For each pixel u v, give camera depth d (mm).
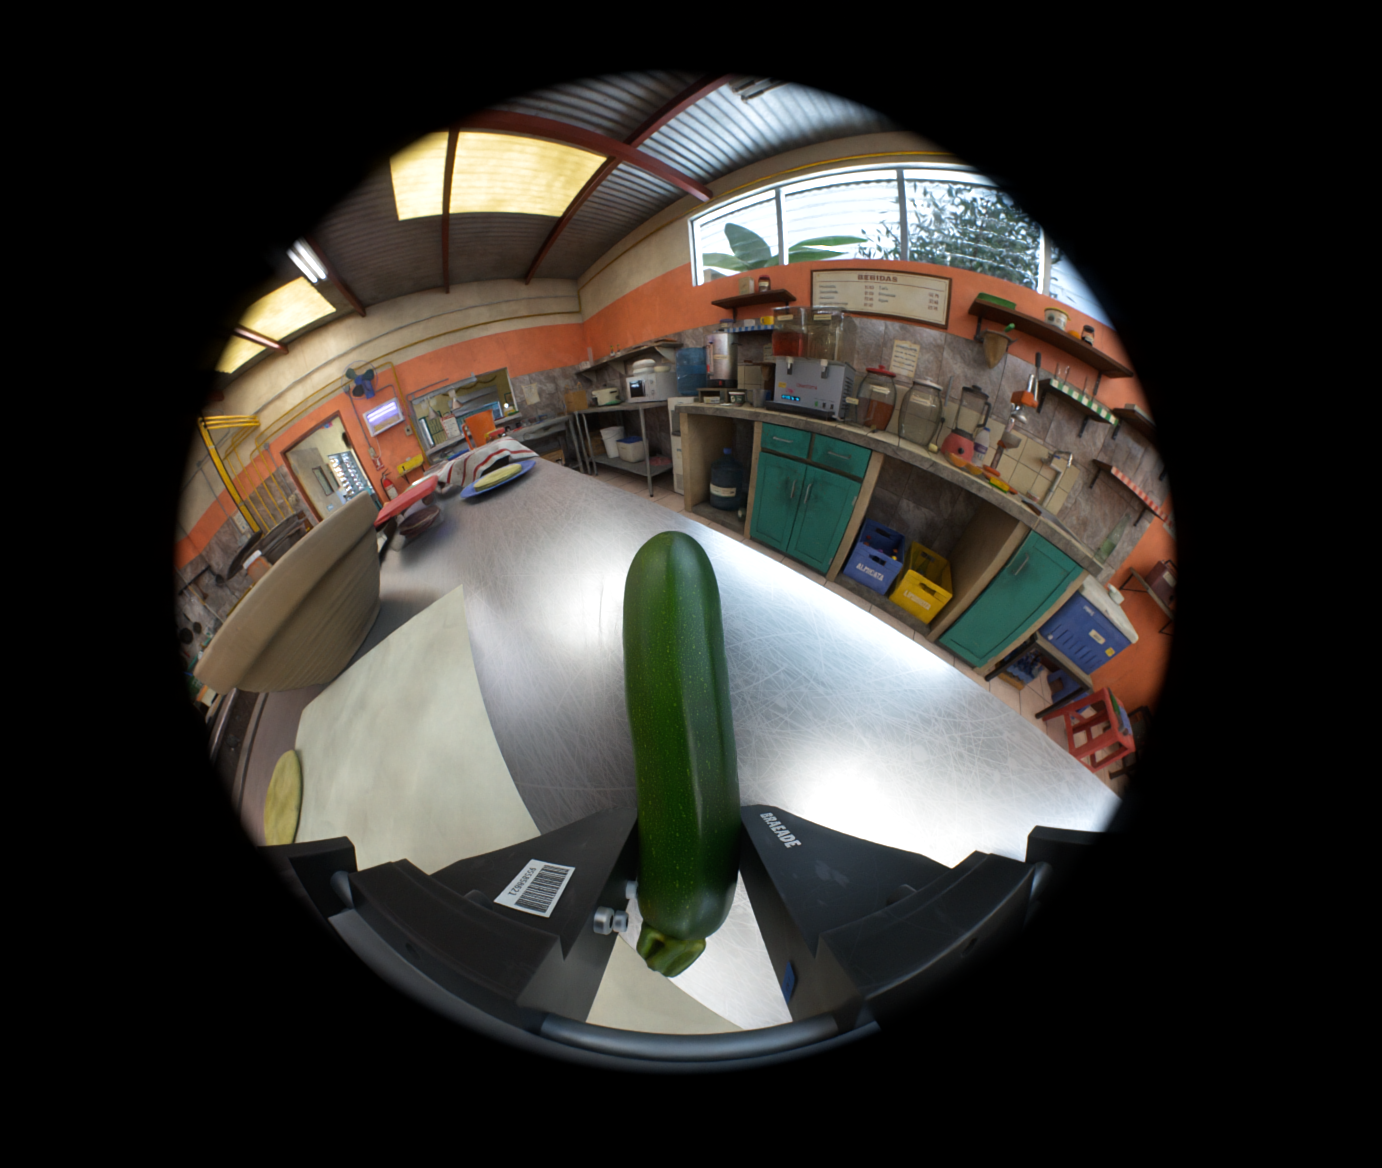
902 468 1059
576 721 105
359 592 120
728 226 1128
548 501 312
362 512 117
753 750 91
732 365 1239
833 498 1063
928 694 88
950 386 570
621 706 112
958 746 60
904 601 1028
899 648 115
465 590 184
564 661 132
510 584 186
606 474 3016
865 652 118
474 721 99
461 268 747
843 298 682
